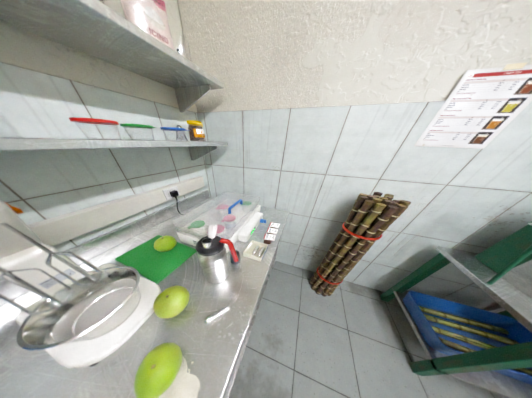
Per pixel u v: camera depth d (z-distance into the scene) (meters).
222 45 0.620
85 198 0.484
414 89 0.509
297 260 1.263
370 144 0.633
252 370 0.717
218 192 1.123
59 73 0.382
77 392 0.249
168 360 0.251
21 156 0.358
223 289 0.428
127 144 0.364
